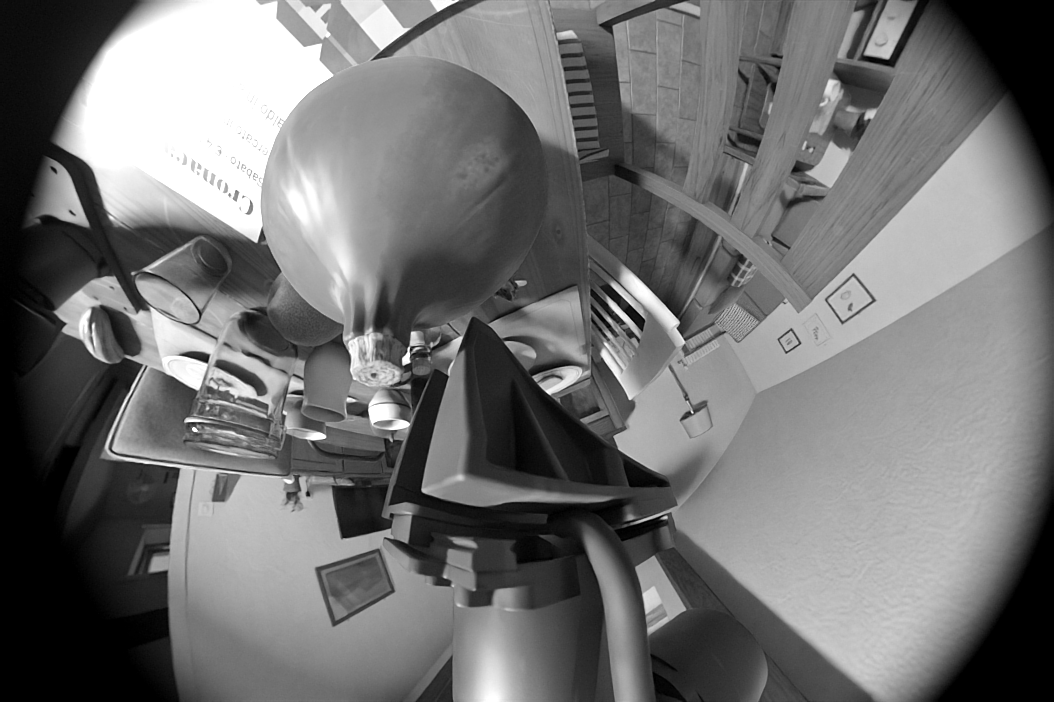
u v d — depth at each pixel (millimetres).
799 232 549
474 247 65
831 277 90
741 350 1862
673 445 1772
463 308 96
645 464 1762
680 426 1841
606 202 904
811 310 789
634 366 491
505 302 266
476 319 93
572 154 128
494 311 273
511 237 75
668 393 2033
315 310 96
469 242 62
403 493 58
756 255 196
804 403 780
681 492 1510
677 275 1692
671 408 1953
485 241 67
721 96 80
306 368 148
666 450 1770
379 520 967
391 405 307
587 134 284
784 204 530
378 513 1005
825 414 514
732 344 2006
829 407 503
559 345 408
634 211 987
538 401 82
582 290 296
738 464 1168
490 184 52
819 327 735
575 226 199
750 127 347
